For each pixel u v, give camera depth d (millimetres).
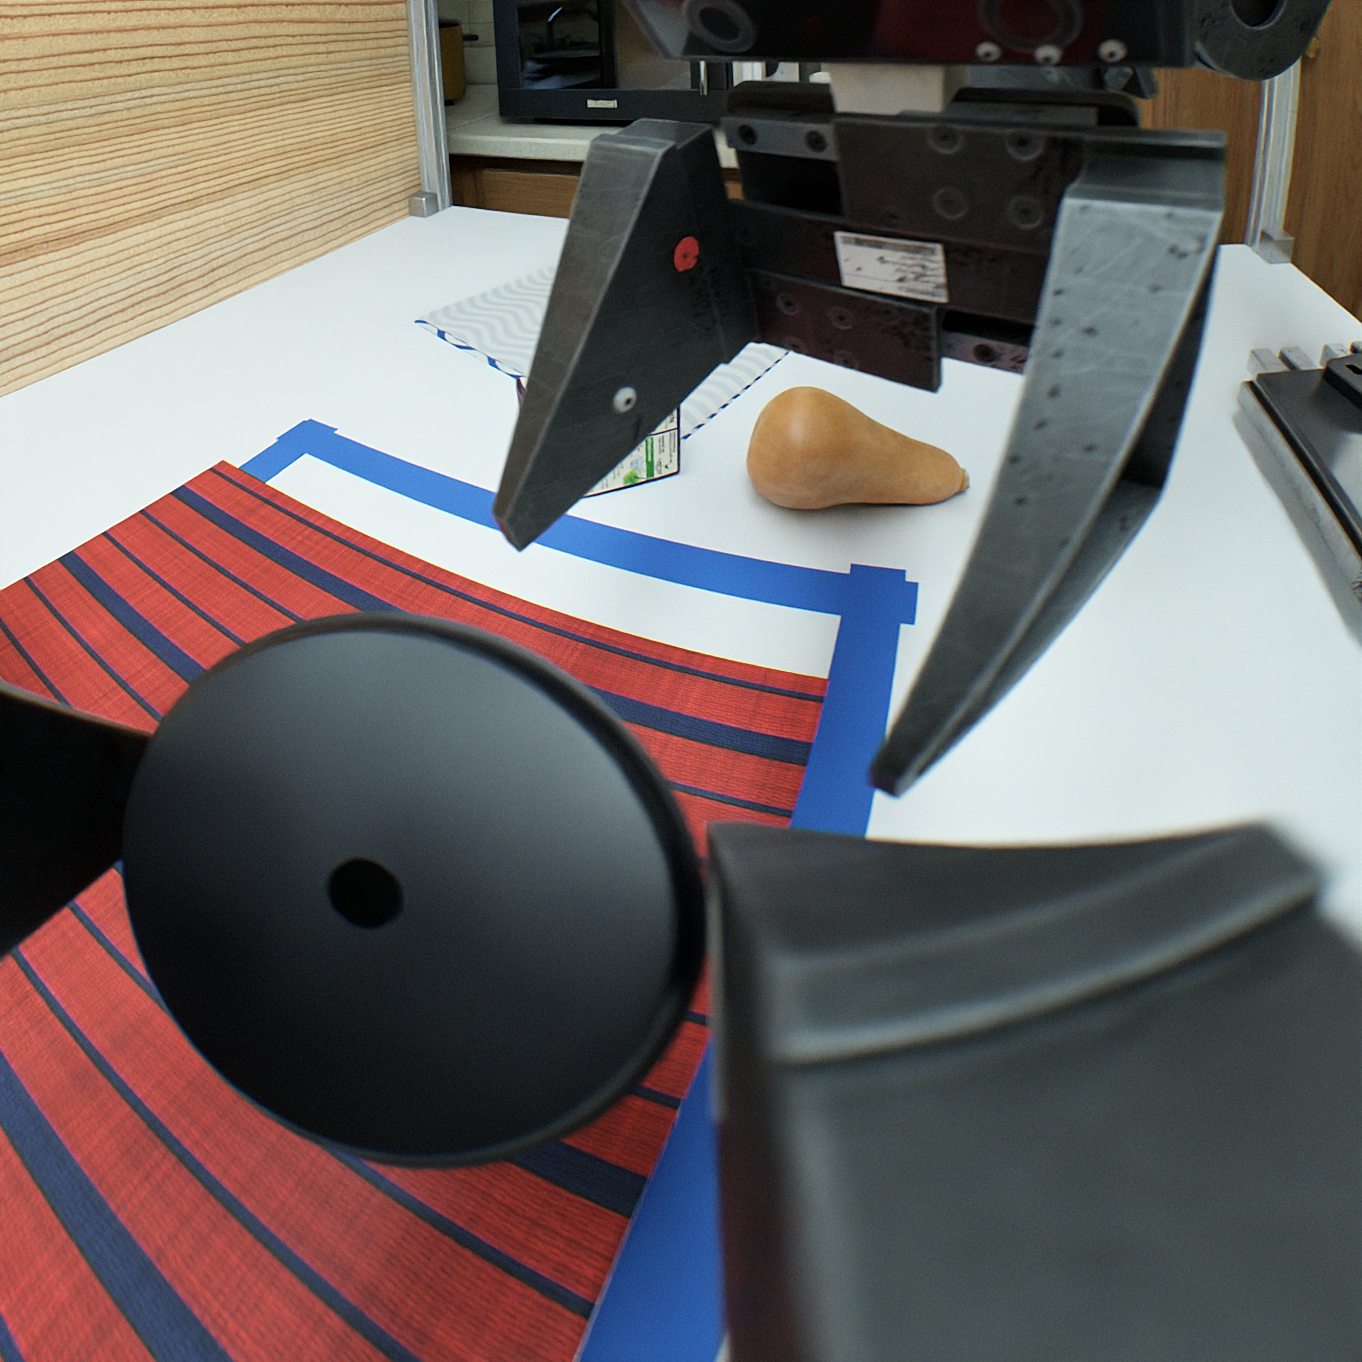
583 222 159
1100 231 86
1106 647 185
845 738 178
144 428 380
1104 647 185
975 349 143
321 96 736
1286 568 181
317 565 278
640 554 295
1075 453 72
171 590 244
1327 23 678
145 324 517
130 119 520
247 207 636
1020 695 177
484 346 520
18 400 384
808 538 295
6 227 409
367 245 763
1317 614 148
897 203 138
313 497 334
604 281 145
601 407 144
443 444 393
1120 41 97
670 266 158
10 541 247
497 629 246
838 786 157
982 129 119
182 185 567
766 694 203
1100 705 159
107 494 307
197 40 586
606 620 253
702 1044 68
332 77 752
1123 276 80
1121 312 78
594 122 1239
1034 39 107
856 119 139
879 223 143
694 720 195
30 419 364
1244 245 527
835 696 199
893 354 152
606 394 145
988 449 339
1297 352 288
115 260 497
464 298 618
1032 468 75
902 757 61
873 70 140
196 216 579
